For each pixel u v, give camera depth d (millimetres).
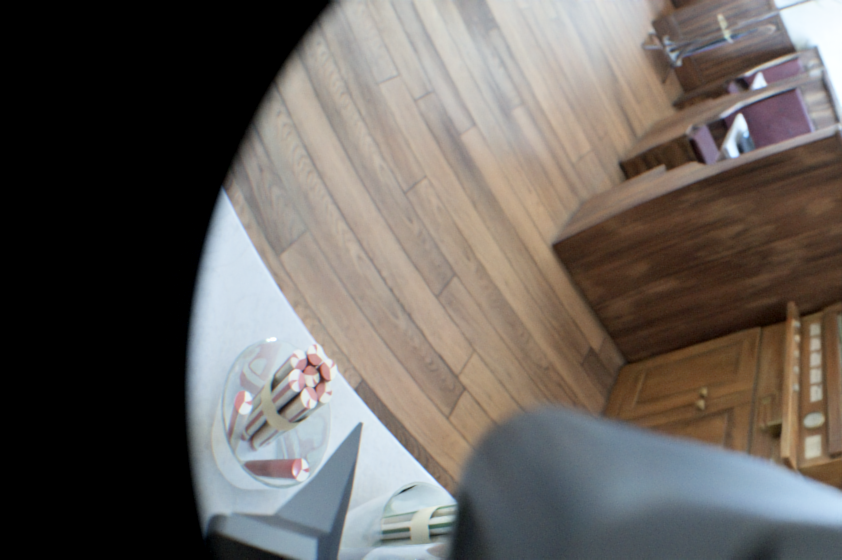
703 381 2074
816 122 2969
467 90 1582
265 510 215
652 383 2198
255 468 176
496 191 1741
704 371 2118
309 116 865
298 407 168
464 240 1549
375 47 1080
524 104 1956
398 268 1249
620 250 2067
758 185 1865
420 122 1341
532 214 1952
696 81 4100
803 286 2156
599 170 2551
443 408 1360
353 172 1066
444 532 255
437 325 1388
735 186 1870
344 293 1042
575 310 2150
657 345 2396
